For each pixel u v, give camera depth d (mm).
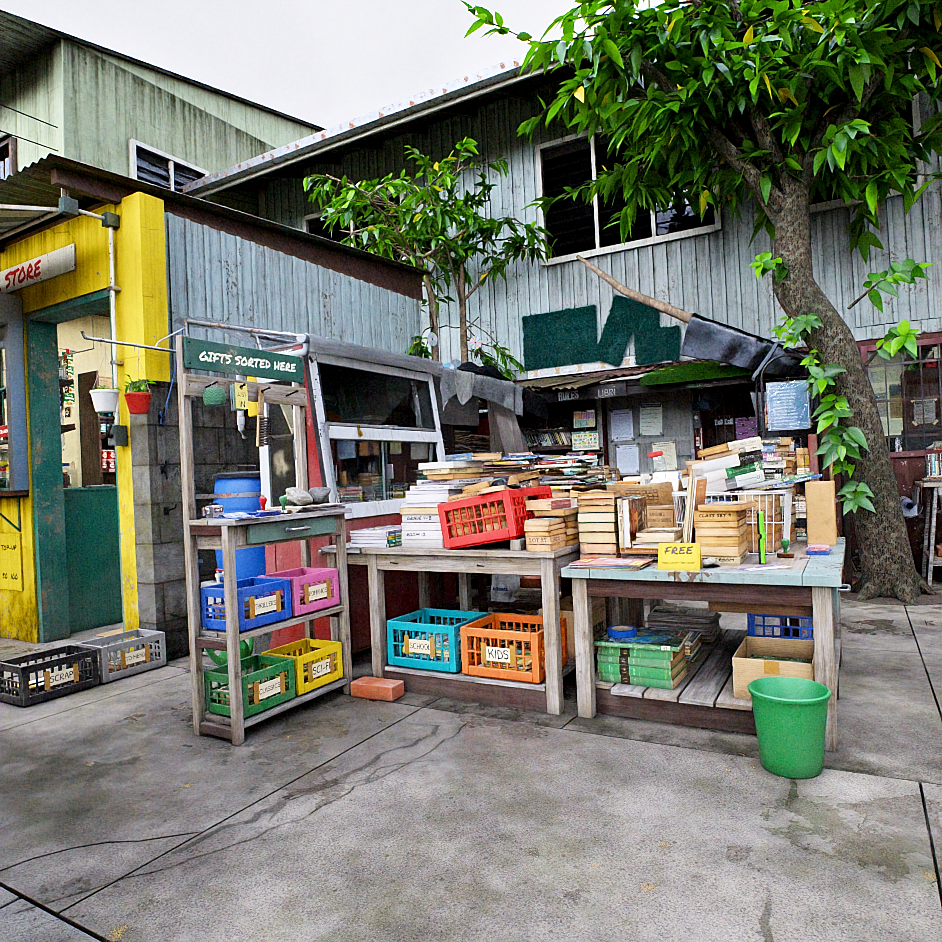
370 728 2497
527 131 5751
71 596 4402
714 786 1916
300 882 1542
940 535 5127
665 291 6103
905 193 4353
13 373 4084
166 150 7524
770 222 4989
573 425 6590
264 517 2481
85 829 1818
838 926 1302
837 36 3723
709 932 1309
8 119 7021
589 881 1498
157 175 7409
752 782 1927
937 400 6831
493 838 1698
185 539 2495
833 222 5420
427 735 2405
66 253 3872
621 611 3247
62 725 2649
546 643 2565
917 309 5158
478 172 7045
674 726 2379
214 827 1809
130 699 2953
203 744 2403
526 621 2939
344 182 6275
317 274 4933
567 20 4313
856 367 4240
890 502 4235
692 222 5995
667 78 4559
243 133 8516
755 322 5732
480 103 6954
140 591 3602
